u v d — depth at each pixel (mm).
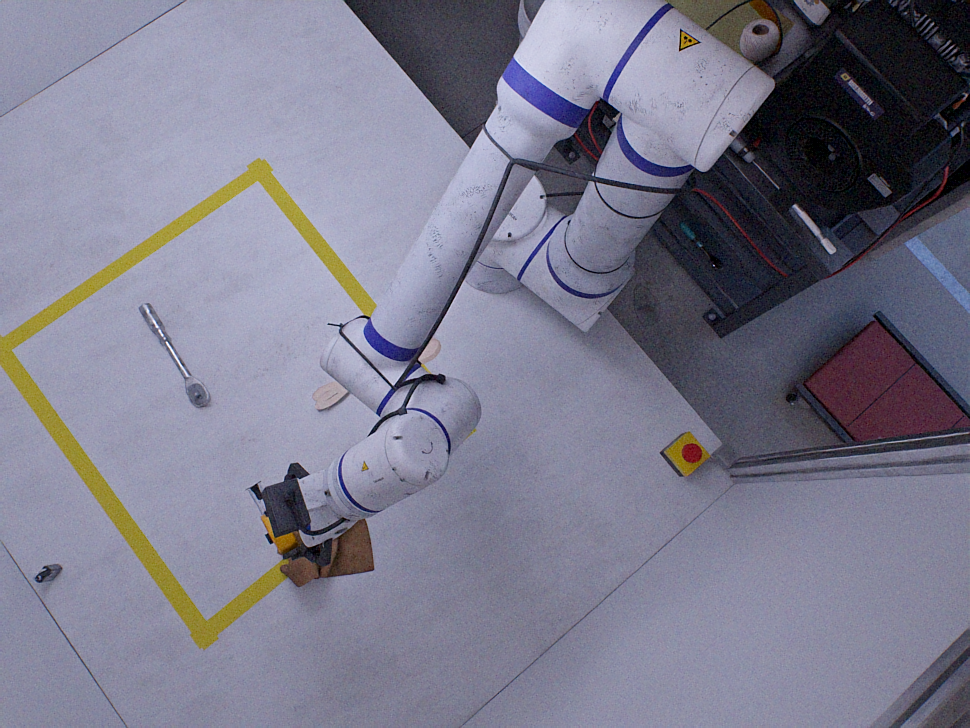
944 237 2513
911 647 635
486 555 1476
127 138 1624
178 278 1564
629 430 1542
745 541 1173
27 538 1443
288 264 1582
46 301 1541
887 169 1465
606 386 1559
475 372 1552
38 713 1198
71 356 1520
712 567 1177
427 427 965
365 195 1622
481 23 2598
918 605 682
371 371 1038
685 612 1090
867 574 800
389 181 1632
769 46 1734
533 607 1460
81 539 1447
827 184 1626
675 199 2332
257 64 1676
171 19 1689
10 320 1529
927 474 909
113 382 1513
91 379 1512
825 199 1672
